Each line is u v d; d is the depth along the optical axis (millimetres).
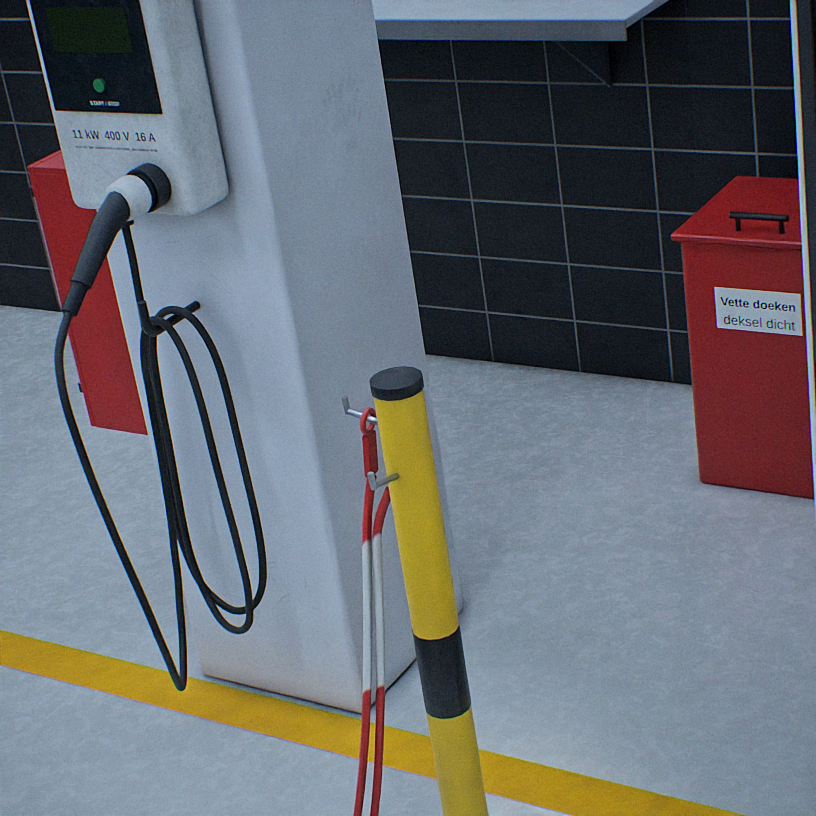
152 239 2984
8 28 4944
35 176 3124
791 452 3680
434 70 4264
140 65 2672
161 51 2652
